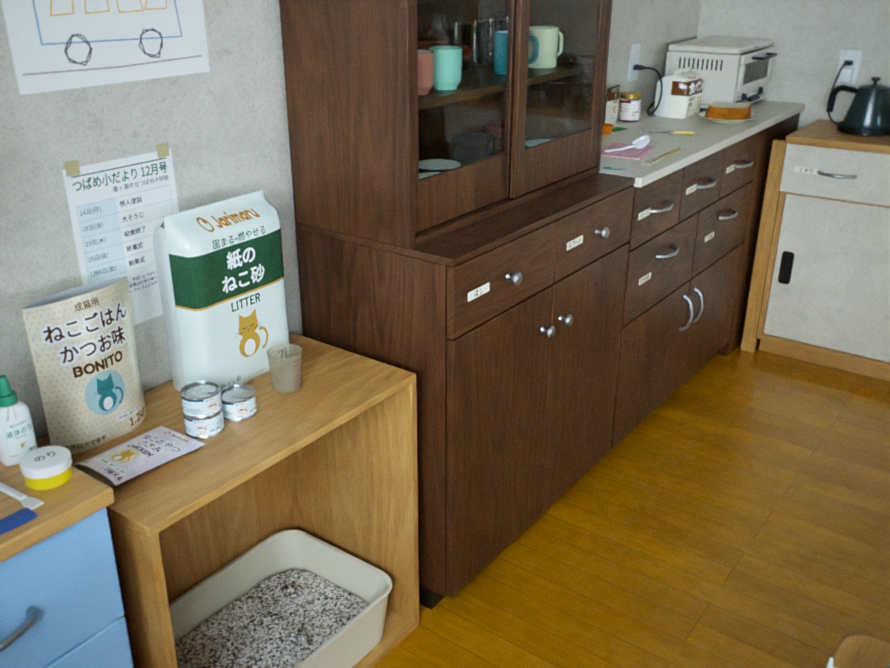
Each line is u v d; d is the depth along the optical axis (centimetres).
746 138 281.4
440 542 190.6
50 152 139.8
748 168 290.4
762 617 198.6
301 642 180.0
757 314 321.6
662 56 315.8
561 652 188.6
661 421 279.9
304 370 172.6
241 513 192.7
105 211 149.8
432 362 174.7
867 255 294.4
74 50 138.9
